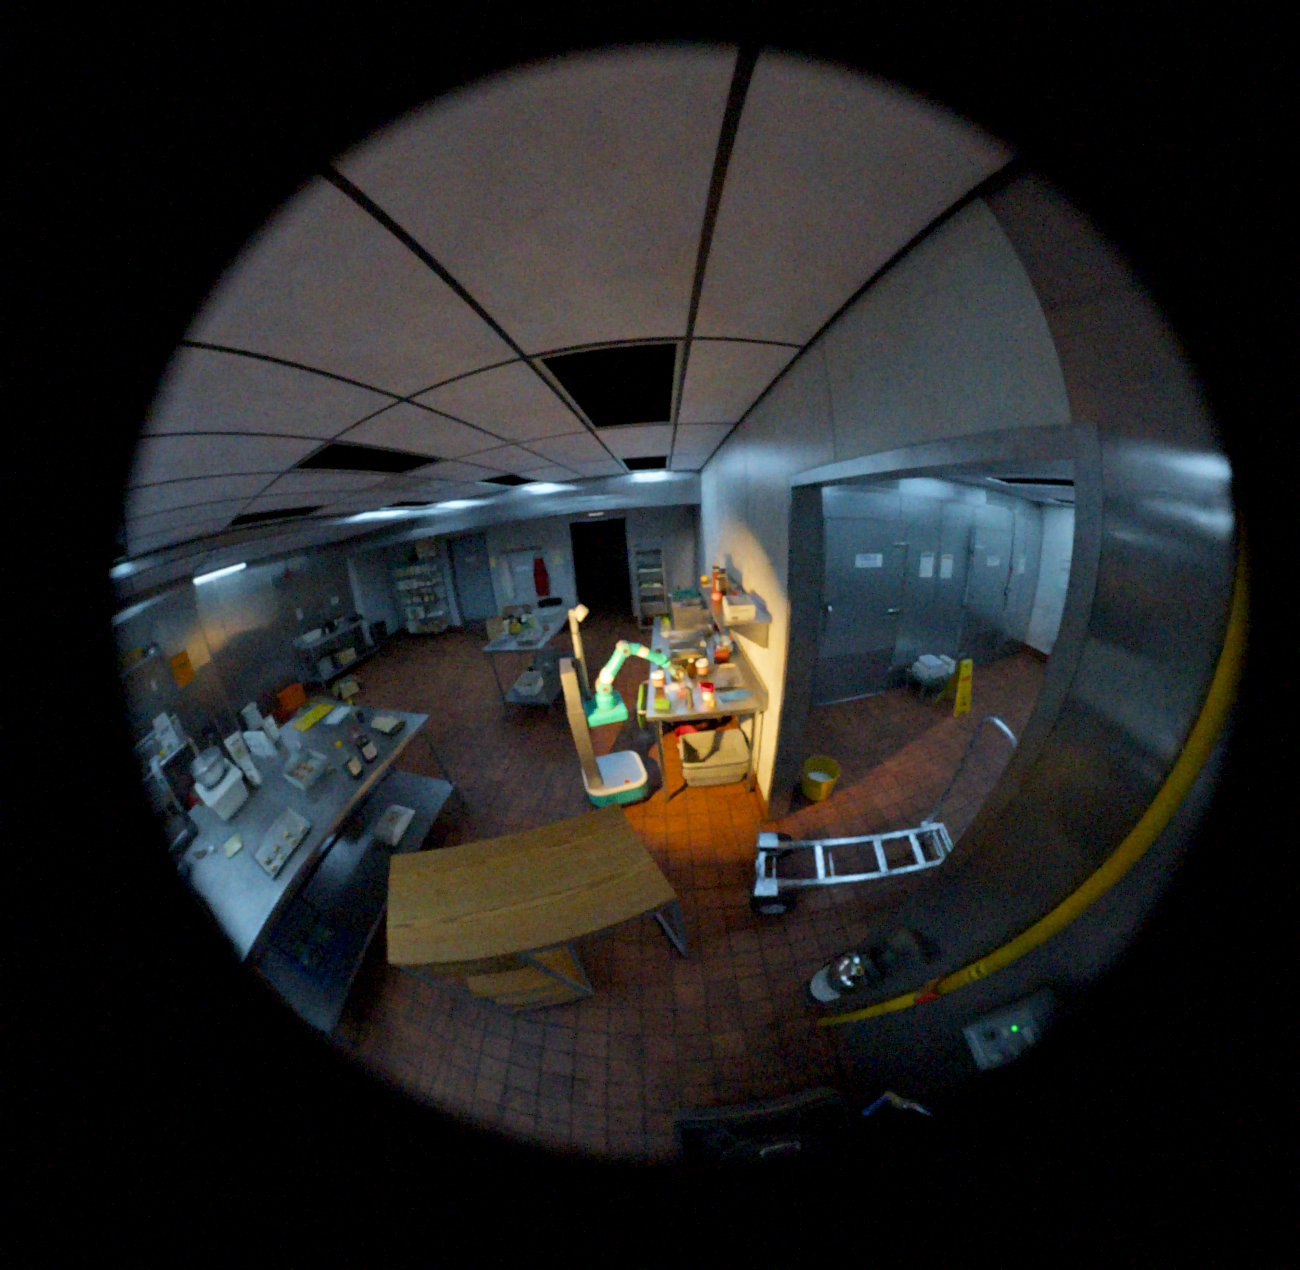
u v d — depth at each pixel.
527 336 0.737
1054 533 2.730
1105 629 0.172
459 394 1.008
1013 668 3.157
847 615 3.013
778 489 1.514
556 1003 0.635
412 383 0.760
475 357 0.765
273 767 0.754
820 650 3.099
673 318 0.764
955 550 2.981
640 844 0.949
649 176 0.207
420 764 2.305
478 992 0.436
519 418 1.522
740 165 0.175
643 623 6.349
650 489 4.547
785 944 1.014
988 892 0.255
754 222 0.334
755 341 0.909
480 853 0.813
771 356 1.028
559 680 3.699
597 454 2.894
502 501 4.425
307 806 0.684
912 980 0.290
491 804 2.027
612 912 0.673
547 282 0.495
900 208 0.178
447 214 0.163
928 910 0.390
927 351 0.415
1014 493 2.739
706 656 2.587
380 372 0.588
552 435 2.005
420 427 1.200
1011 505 2.877
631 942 1.091
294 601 2.957
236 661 1.522
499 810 1.981
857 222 0.265
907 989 0.281
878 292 0.463
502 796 2.134
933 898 0.394
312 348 0.271
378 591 5.406
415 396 0.864
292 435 0.568
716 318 0.766
